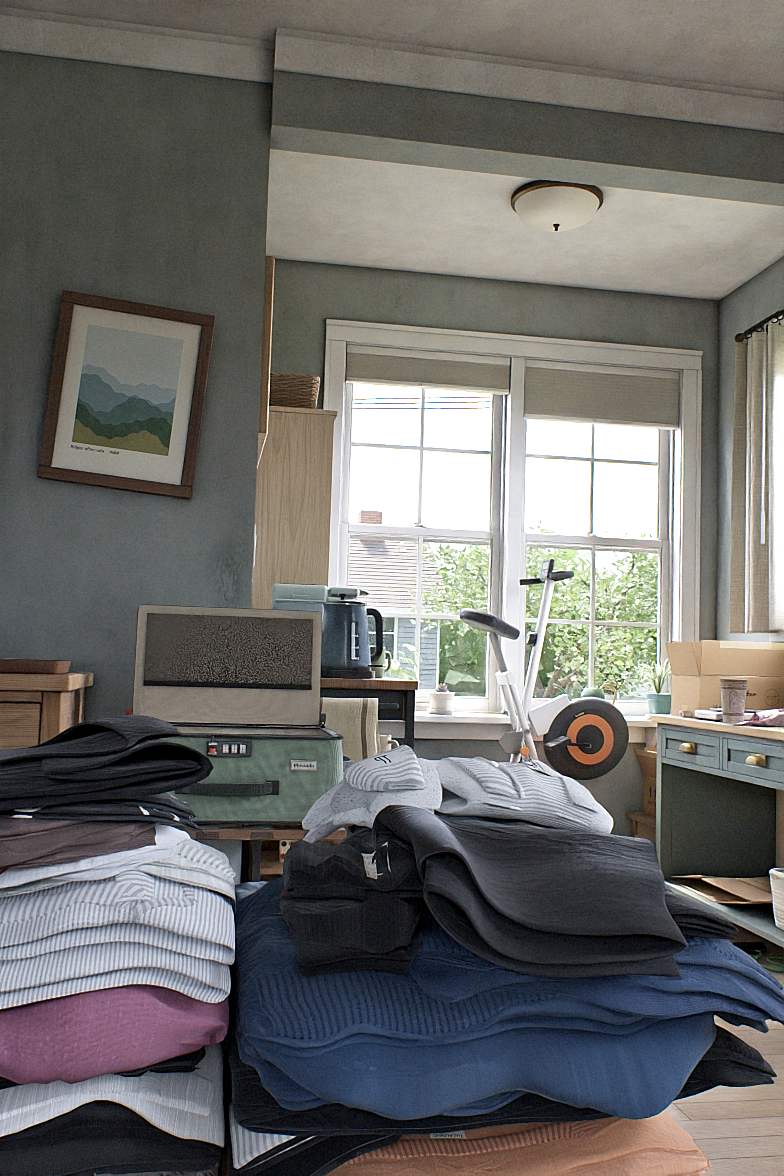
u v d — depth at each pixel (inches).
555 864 23.60
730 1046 23.12
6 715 89.73
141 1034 19.73
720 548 186.28
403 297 180.78
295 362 176.84
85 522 110.75
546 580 170.84
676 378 188.95
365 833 27.72
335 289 178.83
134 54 114.23
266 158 116.60
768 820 161.78
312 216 160.10
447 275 182.38
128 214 113.60
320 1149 21.37
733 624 170.93
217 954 20.66
